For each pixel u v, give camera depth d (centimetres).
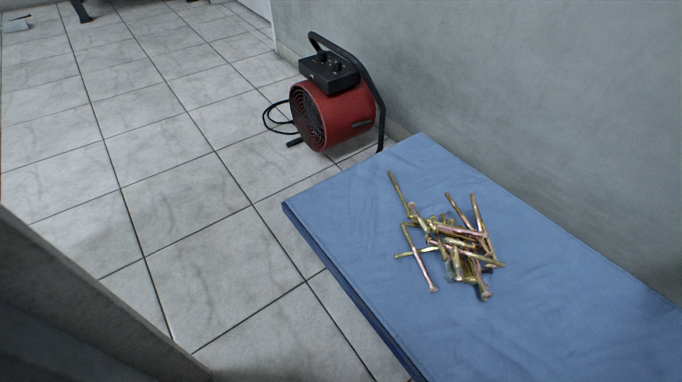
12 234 24.7
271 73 145.2
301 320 69.1
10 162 104.3
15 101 129.5
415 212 63.8
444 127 89.8
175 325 68.4
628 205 60.4
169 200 92.8
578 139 62.4
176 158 105.4
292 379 61.4
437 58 81.3
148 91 134.6
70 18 193.0
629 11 48.4
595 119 58.5
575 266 59.9
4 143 111.0
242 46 165.1
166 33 177.0
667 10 45.2
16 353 22.6
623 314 53.7
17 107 126.5
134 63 152.3
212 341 66.3
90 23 187.4
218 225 86.6
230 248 81.6
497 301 55.3
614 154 58.5
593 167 62.4
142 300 72.3
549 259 60.9
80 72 146.5
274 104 126.7
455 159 80.6
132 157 105.8
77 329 34.4
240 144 110.3
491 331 51.9
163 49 162.8
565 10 54.9
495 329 52.1
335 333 67.2
